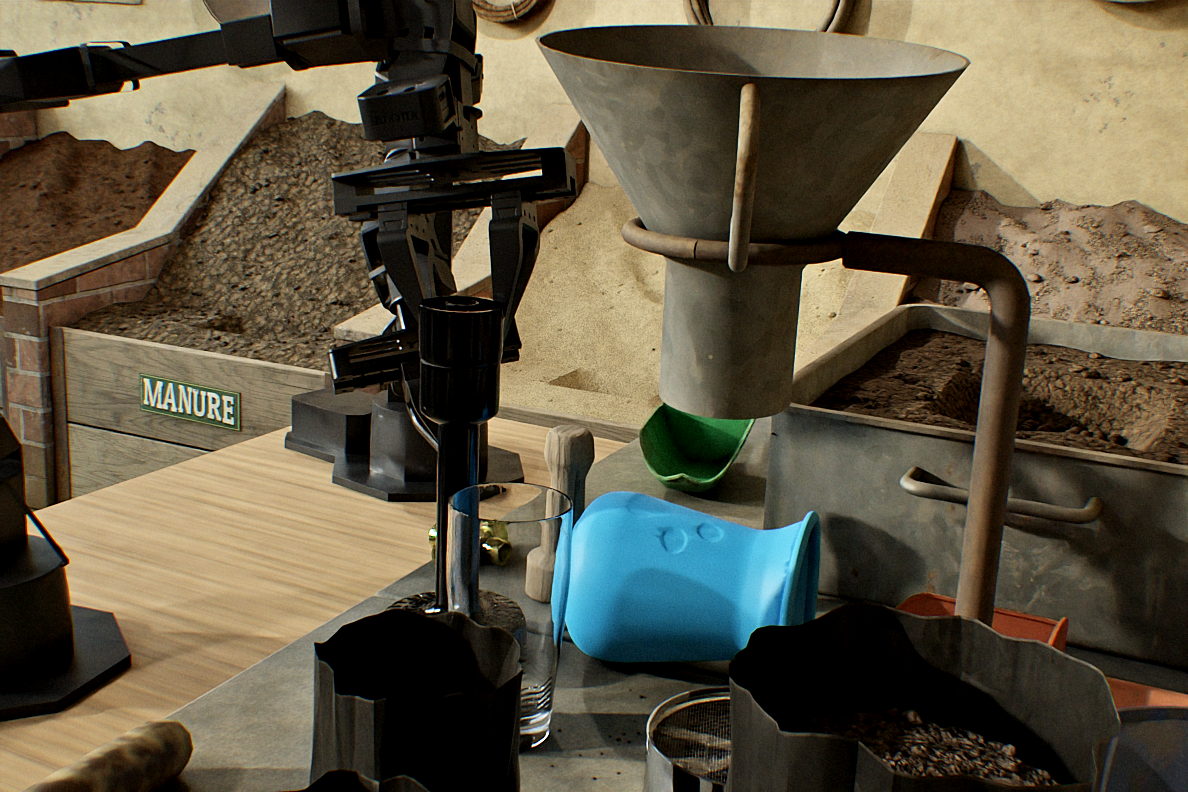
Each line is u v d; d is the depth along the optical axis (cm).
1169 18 308.3
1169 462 103.3
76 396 338.8
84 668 107.7
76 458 343.1
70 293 342.6
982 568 69.4
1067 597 99.1
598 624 89.3
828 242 68.5
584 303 331.4
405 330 113.3
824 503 105.1
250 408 317.8
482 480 155.1
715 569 88.1
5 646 103.9
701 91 60.7
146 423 331.5
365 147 391.5
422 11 89.8
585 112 66.8
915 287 313.2
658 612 88.3
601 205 360.5
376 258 120.3
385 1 90.9
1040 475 98.1
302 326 345.0
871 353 132.2
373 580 129.1
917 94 63.0
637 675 92.5
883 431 102.1
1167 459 103.4
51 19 436.1
